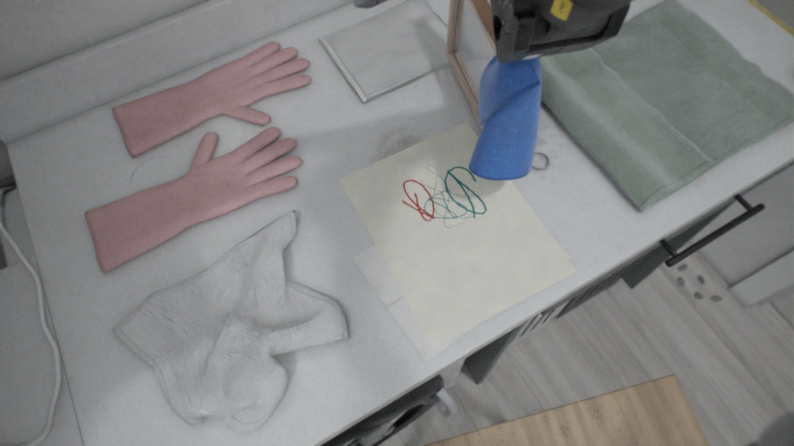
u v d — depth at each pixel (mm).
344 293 649
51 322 643
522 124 558
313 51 840
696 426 553
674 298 1560
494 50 621
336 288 652
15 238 759
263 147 748
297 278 660
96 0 689
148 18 746
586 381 1457
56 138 772
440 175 724
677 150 714
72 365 617
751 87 770
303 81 797
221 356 593
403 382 598
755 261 1434
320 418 582
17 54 693
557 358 1488
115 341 629
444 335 620
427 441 1396
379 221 694
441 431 1407
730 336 1504
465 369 1481
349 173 730
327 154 746
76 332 635
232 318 606
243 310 620
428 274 656
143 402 595
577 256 664
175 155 753
